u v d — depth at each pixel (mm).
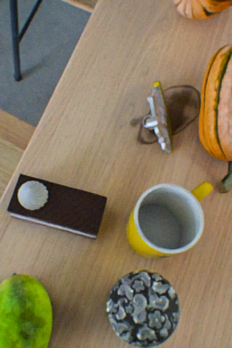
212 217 554
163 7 659
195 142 588
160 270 526
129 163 570
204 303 517
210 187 483
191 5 564
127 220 543
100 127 584
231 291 525
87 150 571
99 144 575
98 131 582
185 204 490
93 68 614
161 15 654
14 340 434
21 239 524
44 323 451
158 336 422
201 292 521
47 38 1490
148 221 539
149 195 482
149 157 575
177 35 645
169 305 432
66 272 516
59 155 565
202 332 506
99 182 557
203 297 520
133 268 524
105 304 507
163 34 643
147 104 602
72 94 597
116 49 628
